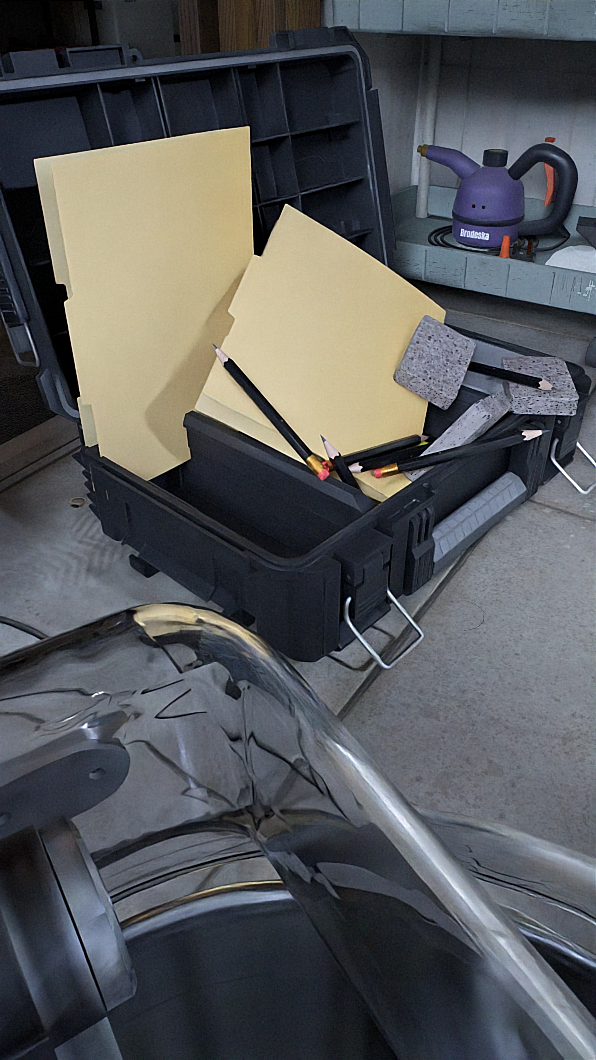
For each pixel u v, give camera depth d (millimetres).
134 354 750
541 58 1370
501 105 1444
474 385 892
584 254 1198
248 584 682
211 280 792
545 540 849
